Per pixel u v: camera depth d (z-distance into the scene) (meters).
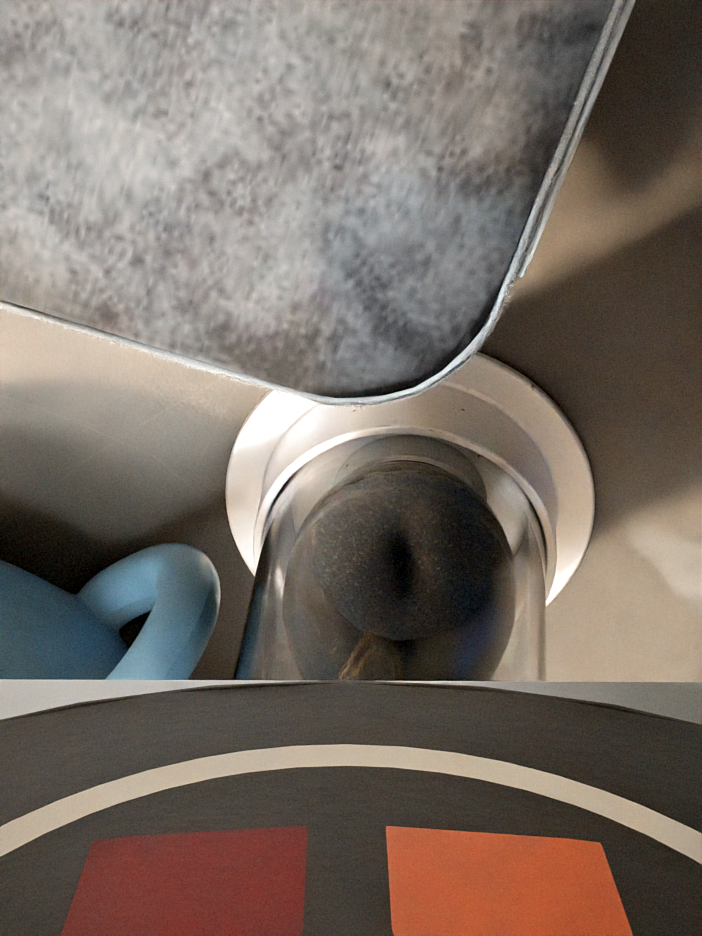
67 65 0.208
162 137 0.211
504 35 0.202
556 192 0.212
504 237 0.216
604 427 0.287
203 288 0.222
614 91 0.258
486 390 0.283
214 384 0.290
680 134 0.260
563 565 0.300
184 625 0.264
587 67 0.204
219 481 0.299
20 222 0.219
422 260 0.217
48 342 0.288
